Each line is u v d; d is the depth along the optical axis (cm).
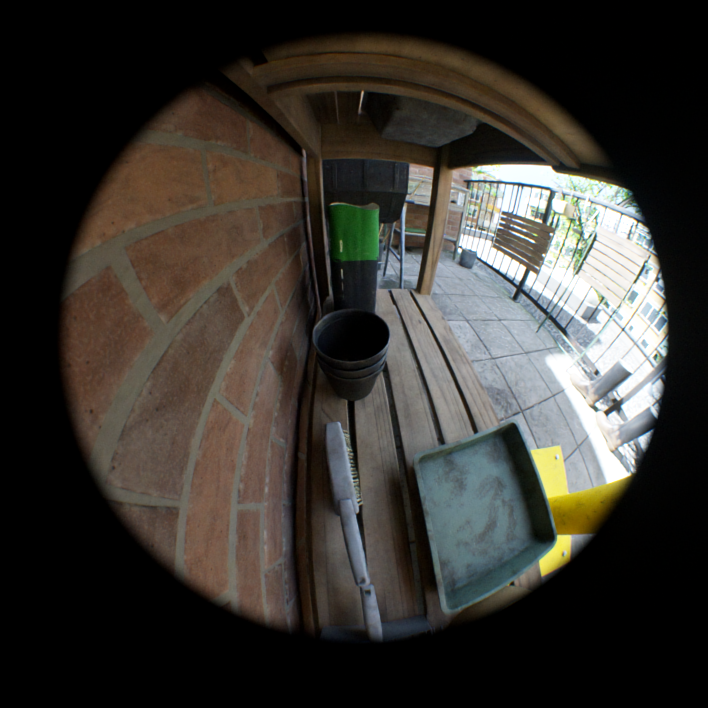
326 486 24.6
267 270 26.3
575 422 40.5
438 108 11.8
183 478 6.3
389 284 124.8
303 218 47.6
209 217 10.9
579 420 40.3
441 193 43.9
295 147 28.4
